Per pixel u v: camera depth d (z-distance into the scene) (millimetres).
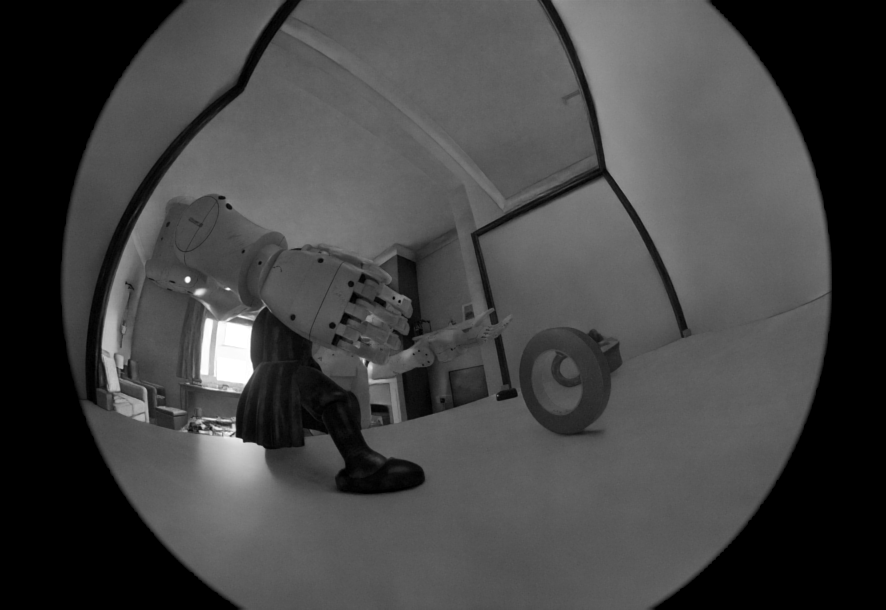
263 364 217
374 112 1041
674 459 64
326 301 177
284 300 164
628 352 699
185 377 1928
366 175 1826
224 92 278
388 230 2591
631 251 773
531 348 273
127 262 976
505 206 2421
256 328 250
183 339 2118
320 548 50
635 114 368
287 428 176
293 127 1217
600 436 160
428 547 63
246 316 3367
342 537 65
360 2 553
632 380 337
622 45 207
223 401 2398
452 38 881
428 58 1001
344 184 1860
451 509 103
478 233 1283
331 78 783
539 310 989
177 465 56
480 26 804
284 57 572
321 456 214
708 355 207
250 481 100
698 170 243
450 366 2393
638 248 754
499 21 764
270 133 1181
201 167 1100
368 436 346
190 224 119
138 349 1232
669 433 96
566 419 206
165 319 1902
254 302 174
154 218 1154
